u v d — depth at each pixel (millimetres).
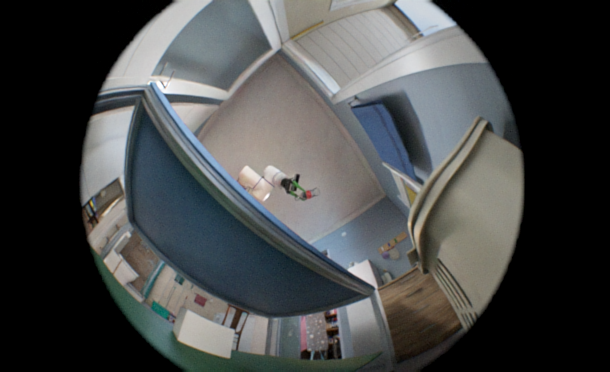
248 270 634
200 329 294
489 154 72
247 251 556
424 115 371
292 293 764
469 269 57
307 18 875
